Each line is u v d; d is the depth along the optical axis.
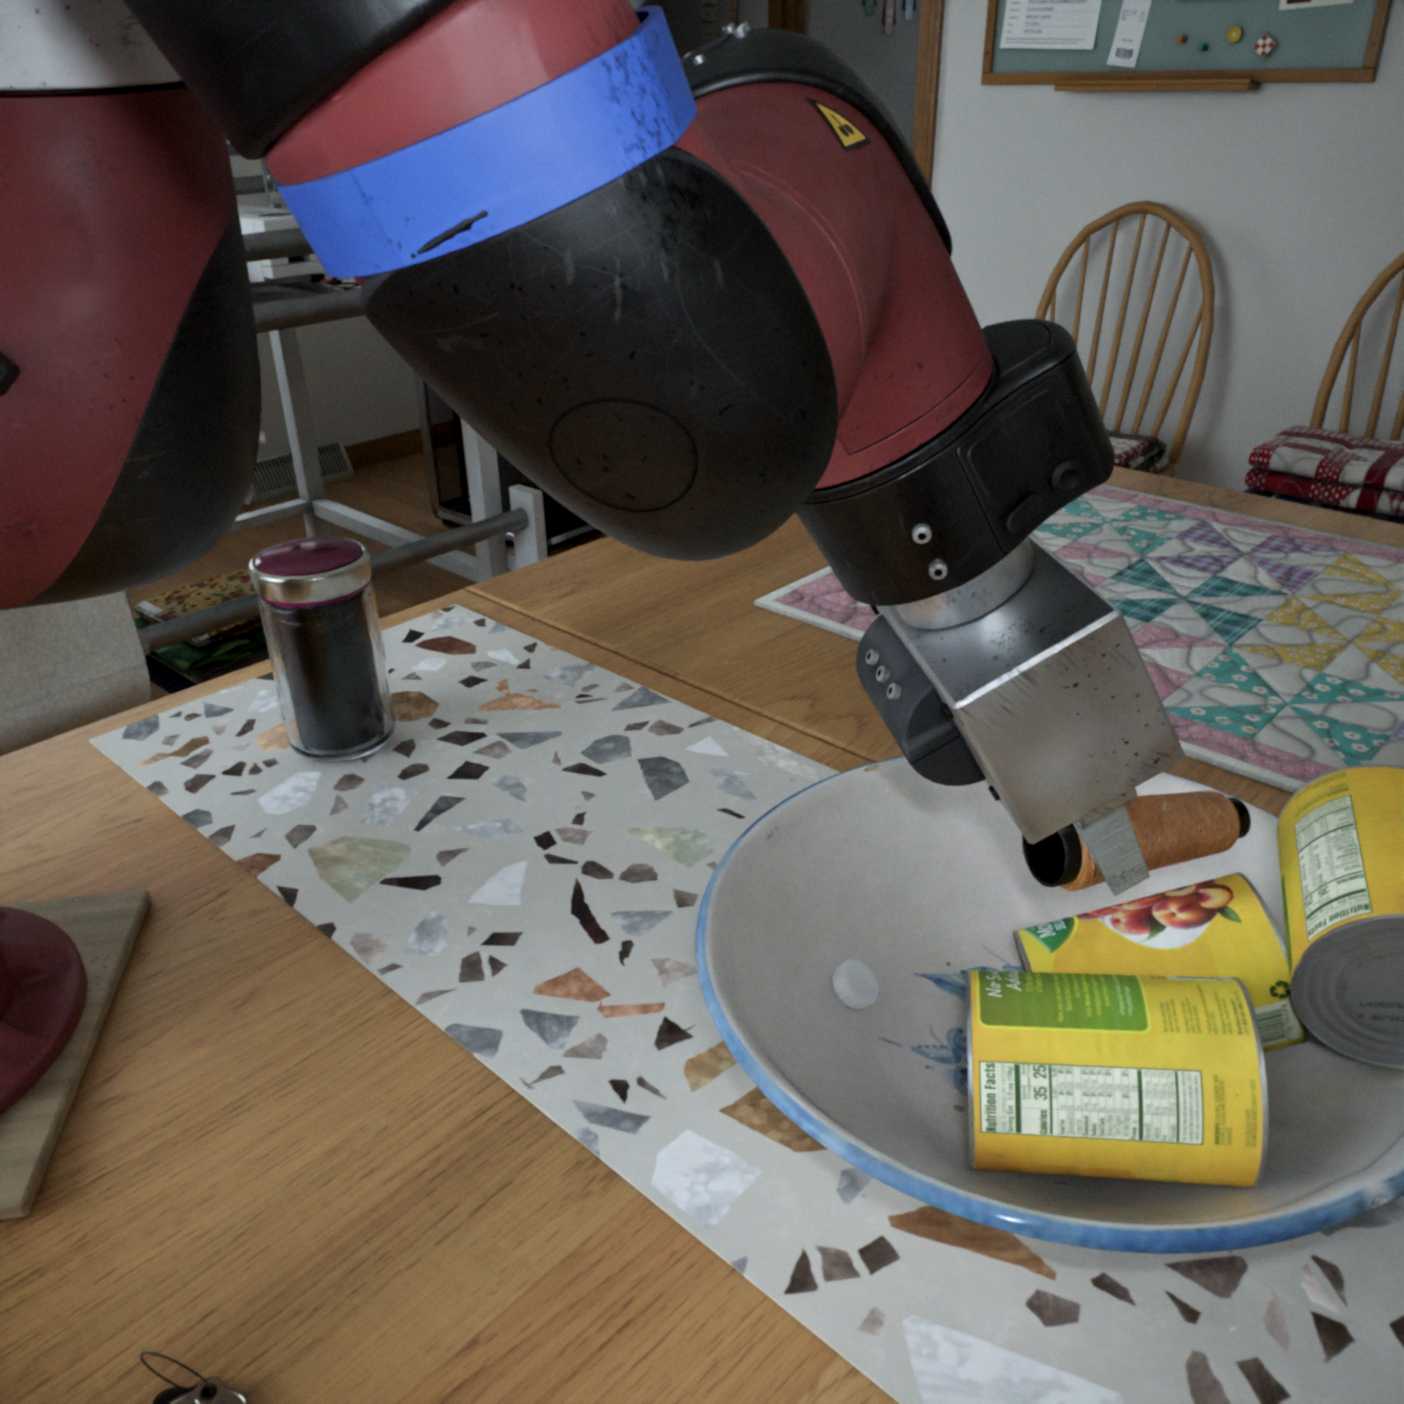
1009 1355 0.448
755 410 0.251
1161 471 2.408
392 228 0.220
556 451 0.255
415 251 0.221
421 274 0.225
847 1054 0.529
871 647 0.470
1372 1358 0.444
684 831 0.759
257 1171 0.532
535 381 0.239
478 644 1.013
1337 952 0.442
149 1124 0.557
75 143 0.357
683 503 0.264
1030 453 0.387
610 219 0.218
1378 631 0.996
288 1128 0.553
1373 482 1.909
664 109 0.216
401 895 0.705
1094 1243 0.383
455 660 0.986
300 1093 0.572
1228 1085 0.412
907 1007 0.580
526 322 0.229
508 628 1.040
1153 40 2.326
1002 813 0.644
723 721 0.886
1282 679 0.923
